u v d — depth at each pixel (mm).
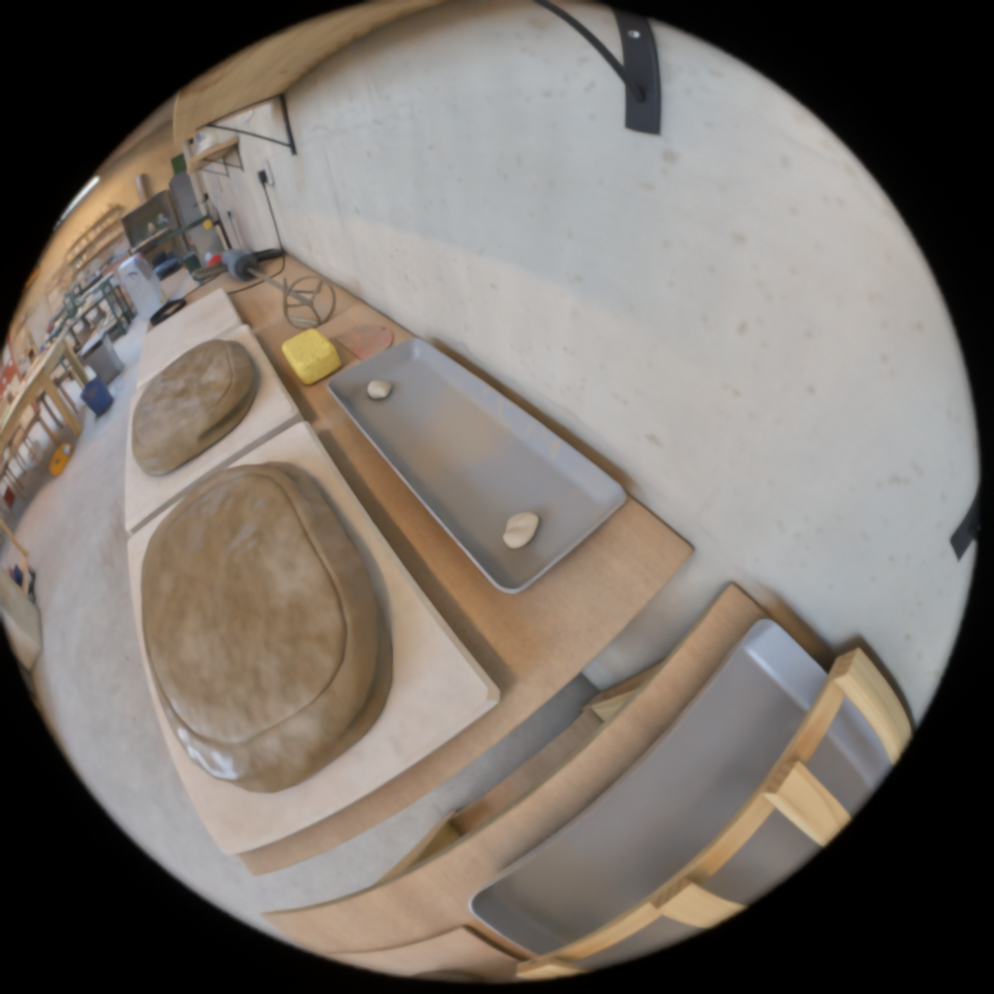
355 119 356
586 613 323
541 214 271
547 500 395
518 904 175
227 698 227
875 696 161
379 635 271
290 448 422
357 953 117
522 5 103
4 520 1619
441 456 442
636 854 193
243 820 189
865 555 186
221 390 463
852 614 211
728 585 326
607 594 332
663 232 203
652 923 135
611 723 265
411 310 578
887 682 177
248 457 420
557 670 296
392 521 397
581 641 309
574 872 191
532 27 128
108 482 1638
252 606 275
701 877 132
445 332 530
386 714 249
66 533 1434
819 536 221
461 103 239
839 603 221
